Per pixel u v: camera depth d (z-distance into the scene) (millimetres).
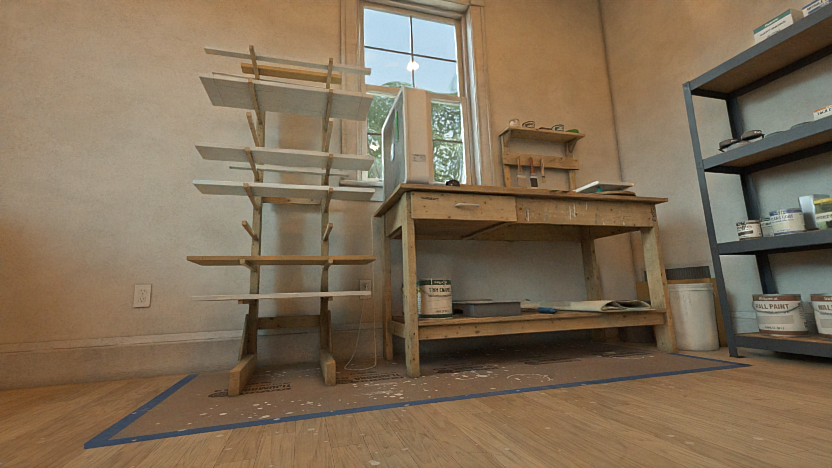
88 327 1812
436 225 1946
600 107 3032
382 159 2286
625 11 2975
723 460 761
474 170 2675
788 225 1715
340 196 1838
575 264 2694
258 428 1030
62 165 1897
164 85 2102
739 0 2210
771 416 1009
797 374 1470
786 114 1985
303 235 2176
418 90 1849
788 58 1900
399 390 1383
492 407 1142
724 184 2258
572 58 3036
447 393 1319
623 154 2959
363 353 2144
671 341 2014
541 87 2891
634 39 2887
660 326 2073
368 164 1868
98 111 1985
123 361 1816
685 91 2103
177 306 1931
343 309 2168
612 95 3076
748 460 759
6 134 1855
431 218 1712
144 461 847
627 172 2919
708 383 1361
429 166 1798
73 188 1893
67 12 2027
